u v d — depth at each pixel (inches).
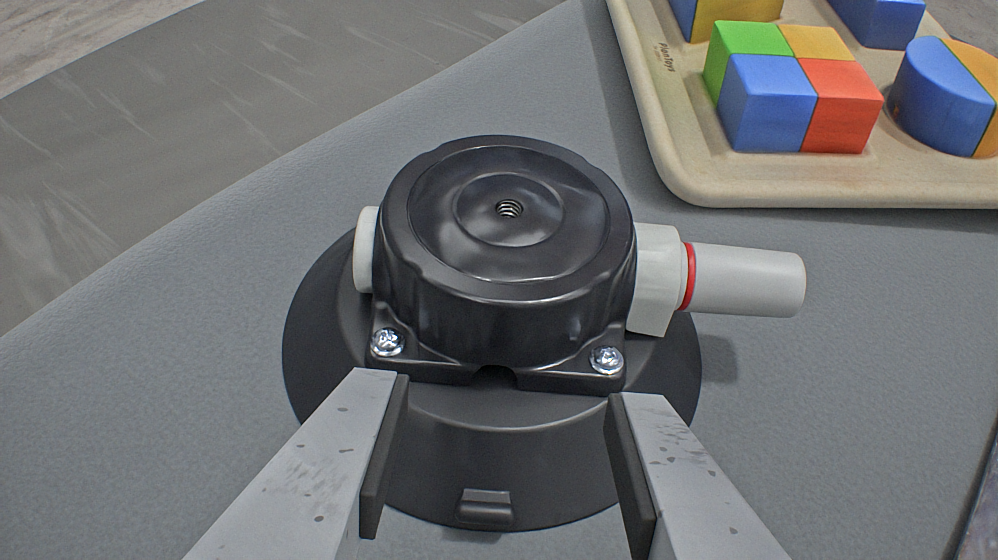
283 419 6.84
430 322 6.14
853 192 9.28
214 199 8.84
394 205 6.38
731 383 7.59
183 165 9.44
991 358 8.12
